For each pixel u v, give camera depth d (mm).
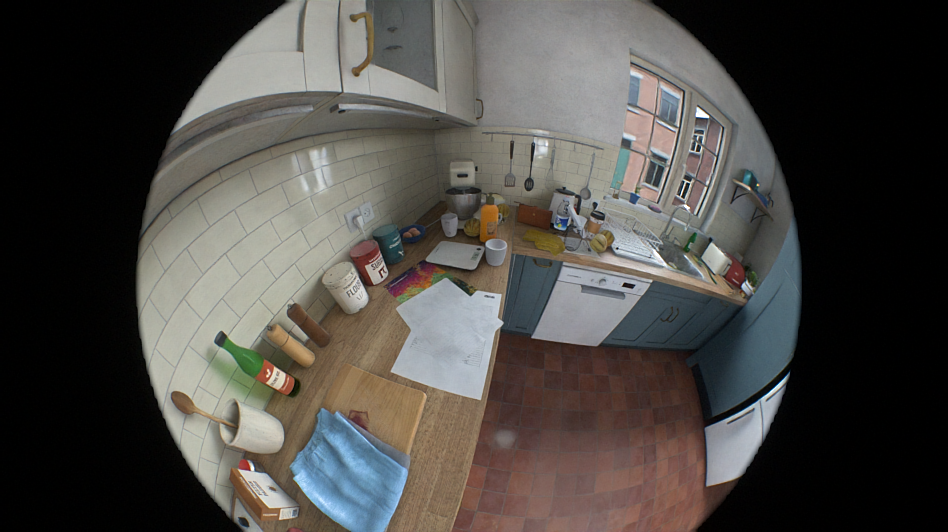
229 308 195
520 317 1210
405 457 228
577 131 765
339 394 320
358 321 510
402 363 414
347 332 477
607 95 532
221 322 171
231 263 196
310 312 459
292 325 390
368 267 573
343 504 133
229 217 170
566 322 1098
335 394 318
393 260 718
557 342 1382
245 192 193
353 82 155
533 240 821
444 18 216
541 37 397
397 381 379
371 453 221
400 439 266
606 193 951
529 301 1082
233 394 166
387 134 615
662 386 893
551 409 994
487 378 386
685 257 792
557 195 838
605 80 468
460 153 1061
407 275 669
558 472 672
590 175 871
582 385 1084
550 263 837
